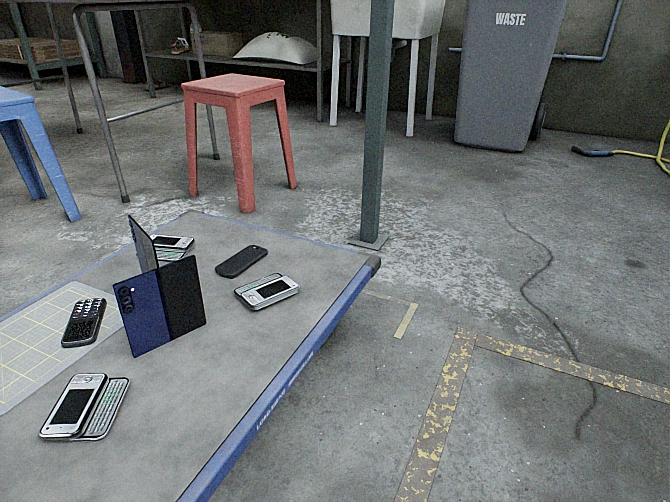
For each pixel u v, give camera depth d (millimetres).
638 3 2343
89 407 676
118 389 721
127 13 3677
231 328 866
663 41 2369
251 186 1712
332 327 910
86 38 4135
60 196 1604
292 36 2987
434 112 3058
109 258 1082
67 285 980
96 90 1599
